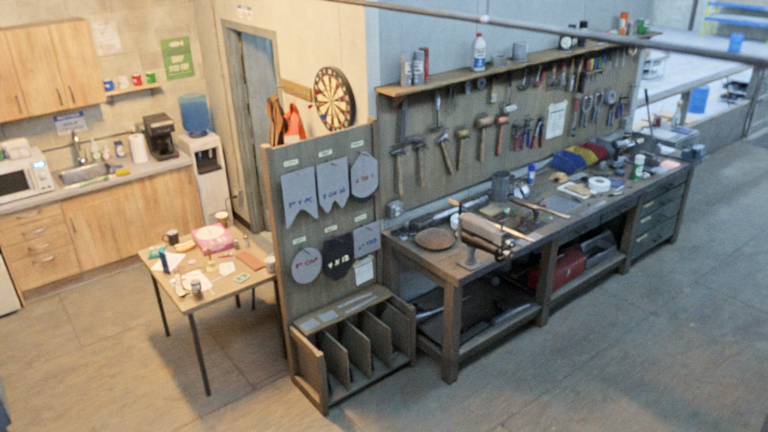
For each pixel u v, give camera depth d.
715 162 7.037
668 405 3.553
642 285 4.730
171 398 3.740
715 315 4.340
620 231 4.847
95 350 4.189
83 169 5.013
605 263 4.668
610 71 4.871
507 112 4.122
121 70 5.029
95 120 5.045
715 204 6.012
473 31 3.764
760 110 7.706
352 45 3.387
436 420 3.517
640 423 3.435
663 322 4.289
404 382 3.819
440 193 4.088
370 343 3.934
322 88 3.737
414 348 3.880
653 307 4.459
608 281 4.799
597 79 4.793
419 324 4.036
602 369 3.865
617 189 4.349
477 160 4.208
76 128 4.970
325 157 3.312
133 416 3.605
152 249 3.928
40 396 3.776
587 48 4.291
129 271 5.160
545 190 4.381
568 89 4.530
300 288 3.555
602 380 3.772
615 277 4.849
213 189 5.596
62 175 4.921
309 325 3.566
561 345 4.099
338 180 3.346
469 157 4.141
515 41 4.049
